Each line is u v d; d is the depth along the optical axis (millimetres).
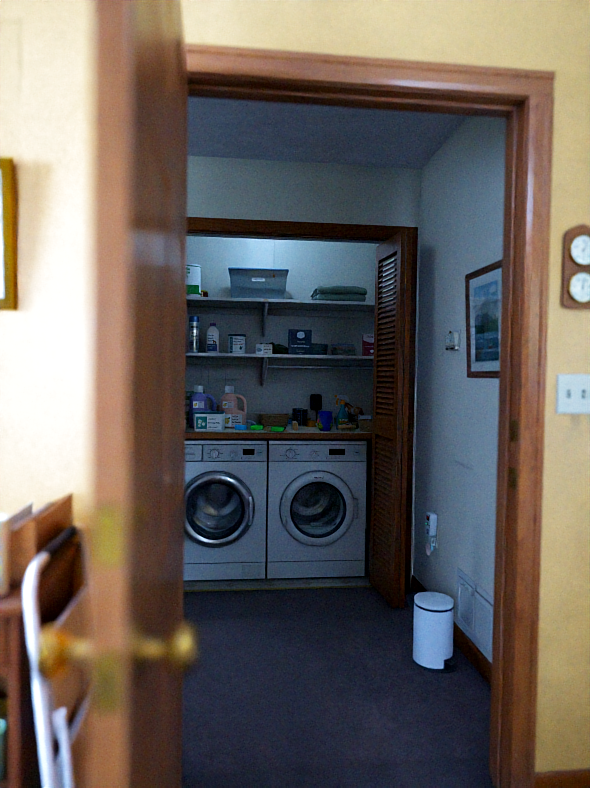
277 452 3311
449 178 2755
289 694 2153
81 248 1447
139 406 589
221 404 3532
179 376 1245
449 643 2358
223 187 3065
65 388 1454
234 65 1460
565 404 1597
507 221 1636
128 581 526
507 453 1630
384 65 1499
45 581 1171
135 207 546
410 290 2885
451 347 2647
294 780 1696
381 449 3156
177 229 1193
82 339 1455
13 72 1415
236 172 3070
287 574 3347
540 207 1562
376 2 1508
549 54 1564
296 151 2959
